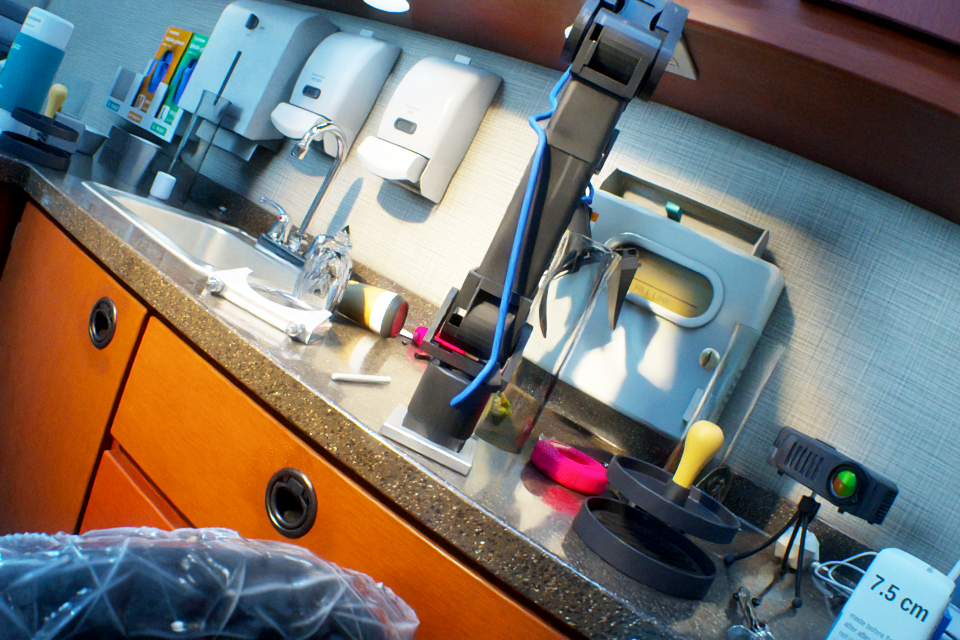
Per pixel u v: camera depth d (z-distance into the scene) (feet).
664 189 3.163
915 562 1.551
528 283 1.866
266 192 4.577
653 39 1.728
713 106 3.030
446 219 3.883
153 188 3.956
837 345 2.875
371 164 3.686
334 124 3.706
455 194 3.877
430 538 1.758
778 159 3.086
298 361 2.113
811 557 2.428
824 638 1.777
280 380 1.986
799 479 2.053
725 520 1.839
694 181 3.266
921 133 2.115
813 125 2.611
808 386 2.914
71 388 2.581
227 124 4.325
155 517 2.241
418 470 1.738
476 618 1.652
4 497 2.806
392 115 3.740
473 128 3.810
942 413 2.621
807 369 2.925
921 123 2.048
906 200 2.779
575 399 3.346
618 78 1.777
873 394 2.775
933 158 2.235
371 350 2.795
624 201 3.011
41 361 2.728
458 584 1.686
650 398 2.848
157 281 2.320
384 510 1.812
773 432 2.962
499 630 1.621
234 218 4.601
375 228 4.103
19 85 3.215
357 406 1.965
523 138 3.724
